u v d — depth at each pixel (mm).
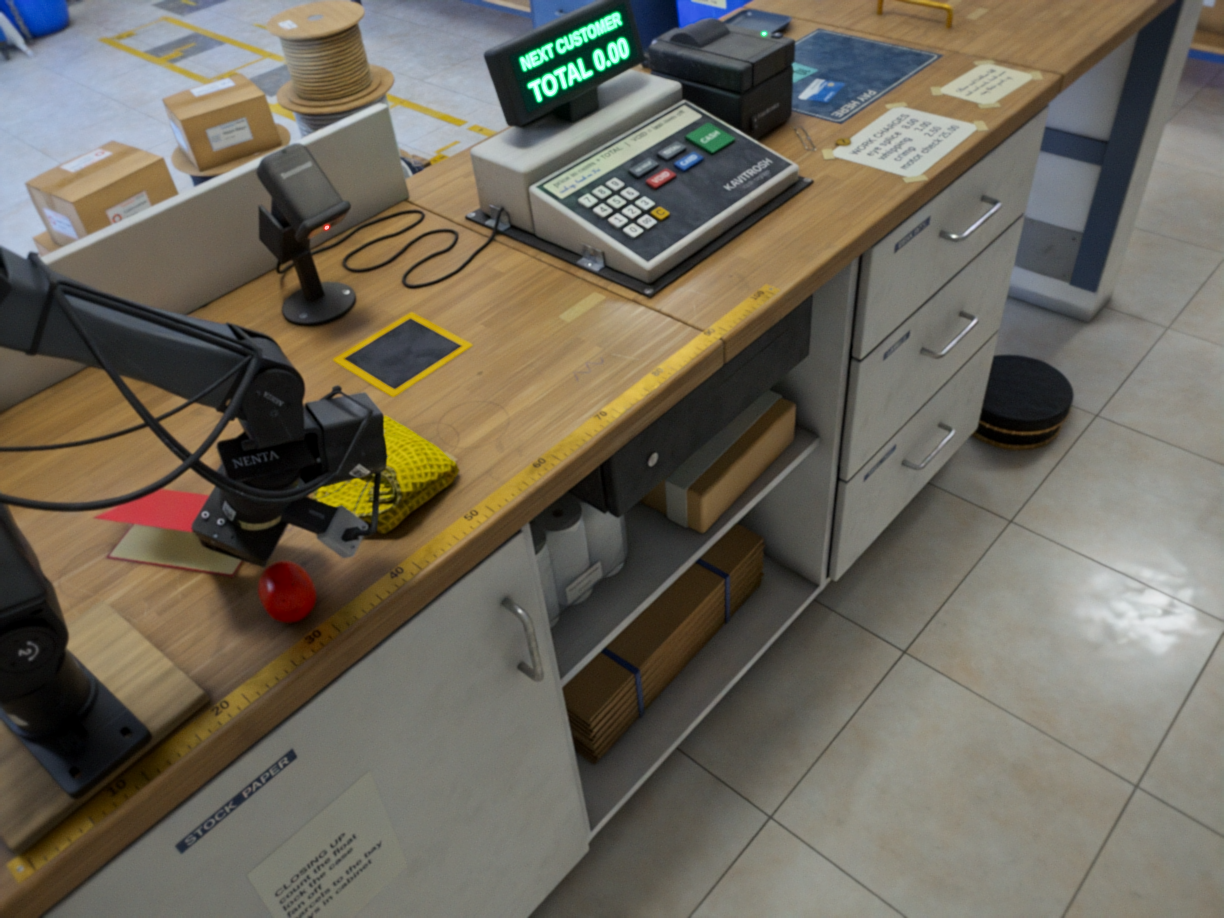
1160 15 2151
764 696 1906
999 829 1678
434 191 1569
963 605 2026
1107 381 2499
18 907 772
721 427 1320
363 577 980
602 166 1419
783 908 1611
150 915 889
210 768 865
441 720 1107
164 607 972
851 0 2042
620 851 1703
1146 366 2529
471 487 1062
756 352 1306
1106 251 2525
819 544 1867
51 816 799
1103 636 1944
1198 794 1695
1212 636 1924
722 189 1413
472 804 1238
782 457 1666
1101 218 2486
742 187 1420
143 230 1265
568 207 1355
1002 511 2206
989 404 2322
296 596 916
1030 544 2130
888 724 1840
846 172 1507
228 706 879
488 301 1325
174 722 862
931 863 1645
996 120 1593
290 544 1021
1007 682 1886
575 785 1439
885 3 2014
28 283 646
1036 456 2323
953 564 2107
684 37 1573
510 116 1376
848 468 1730
